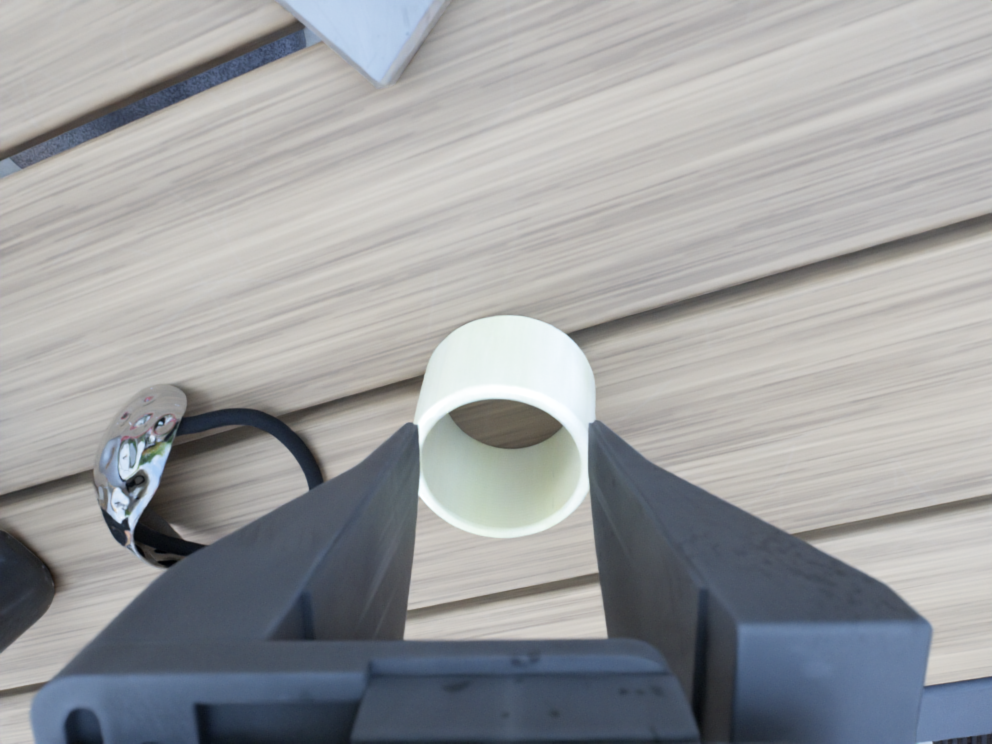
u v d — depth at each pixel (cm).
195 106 14.8
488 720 5.3
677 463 19.2
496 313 17.0
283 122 14.8
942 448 18.4
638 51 13.7
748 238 15.6
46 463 20.6
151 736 5.8
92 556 22.8
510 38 13.7
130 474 17.1
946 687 23.9
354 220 15.9
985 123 14.0
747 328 16.8
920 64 13.5
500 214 15.6
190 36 14.1
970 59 13.4
